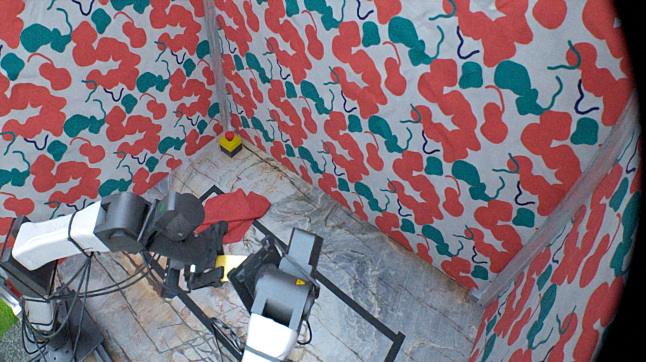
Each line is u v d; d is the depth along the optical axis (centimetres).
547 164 60.5
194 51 108.6
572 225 57.3
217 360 80.3
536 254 69.0
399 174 89.4
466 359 80.4
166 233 50.9
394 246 103.7
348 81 84.4
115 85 89.3
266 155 130.2
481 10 55.2
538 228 68.6
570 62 49.1
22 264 48.3
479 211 77.8
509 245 76.4
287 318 40.1
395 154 86.7
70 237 47.1
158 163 115.8
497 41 56.1
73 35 73.6
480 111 65.2
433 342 83.8
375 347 83.2
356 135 92.6
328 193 116.6
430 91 70.7
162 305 89.2
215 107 129.1
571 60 48.8
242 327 86.1
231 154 127.4
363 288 94.2
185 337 83.7
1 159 69.3
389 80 76.2
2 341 148.5
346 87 85.9
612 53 43.0
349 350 82.7
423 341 84.0
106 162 96.9
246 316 88.2
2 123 66.6
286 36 90.6
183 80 109.9
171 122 113.1
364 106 85.2
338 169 105.8
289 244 51.0
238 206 110.1
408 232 99.2
